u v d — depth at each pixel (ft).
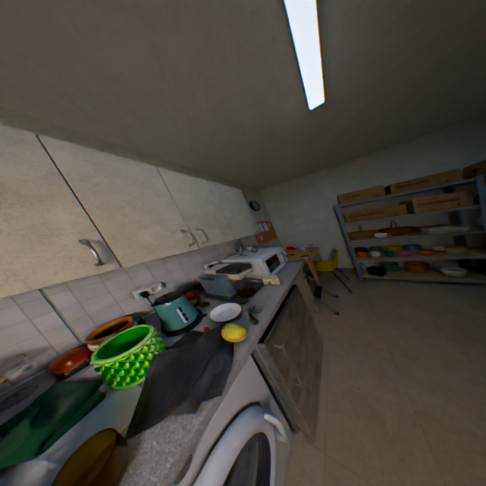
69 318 1.856
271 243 7.761
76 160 1.542
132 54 1.609
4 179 1.160
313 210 7.353
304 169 6.161
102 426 1.013
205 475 1.028
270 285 2.941
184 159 3.876
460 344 2.917
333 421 2.126
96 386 1.293
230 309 2.254
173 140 3.080
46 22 1.300
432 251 5.374
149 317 2.451
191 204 2.647
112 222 1.640
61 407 1.141
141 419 1.012
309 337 2.744
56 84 1.767
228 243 4.829
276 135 3.497
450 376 2.427
